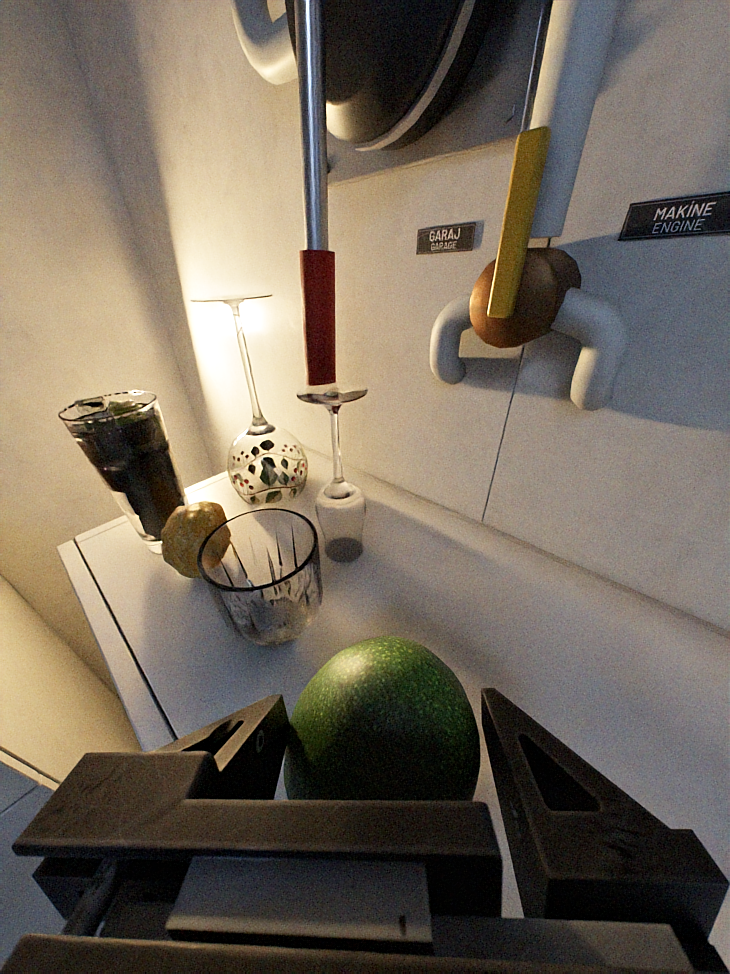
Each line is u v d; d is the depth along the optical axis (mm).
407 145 264
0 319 583
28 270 585
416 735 90
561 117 178
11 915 451
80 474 752
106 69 498
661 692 228
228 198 439
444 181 264
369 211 316
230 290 526
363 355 398
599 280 227
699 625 268
